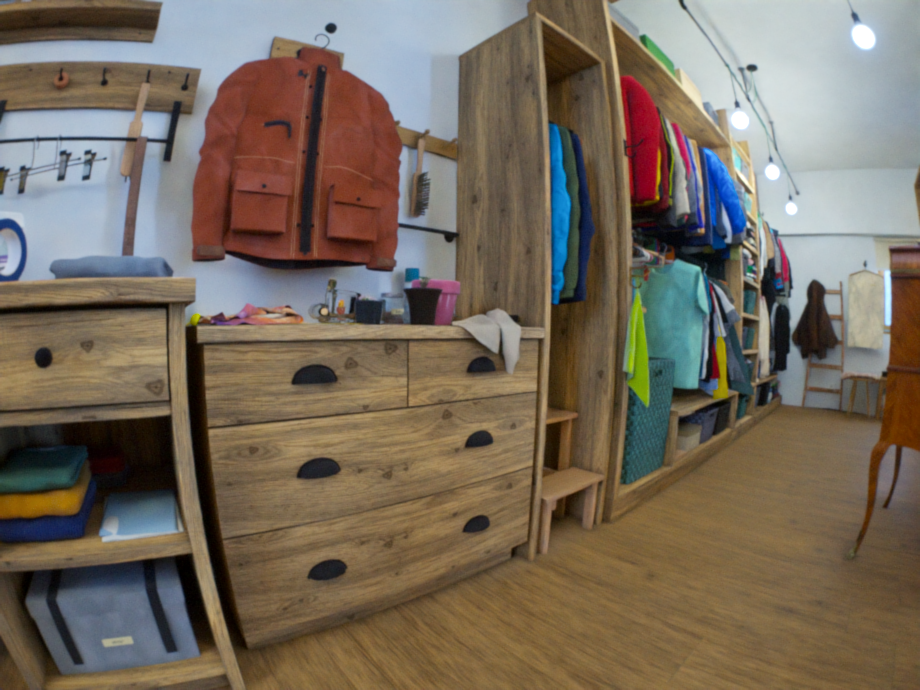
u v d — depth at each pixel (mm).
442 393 1100
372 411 988
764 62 2072
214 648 745
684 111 2247
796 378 4219
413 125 1478
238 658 824
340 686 790
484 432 1198
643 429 1846
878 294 3207
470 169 1555
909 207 2699
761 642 808
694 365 2185
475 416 1177
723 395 2308
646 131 1576
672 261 2241
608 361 1619
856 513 1391
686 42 2142
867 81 1711
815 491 1737
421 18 1431
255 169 1001
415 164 1504
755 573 1147
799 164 3571
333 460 925
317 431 899
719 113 2605
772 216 4148
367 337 943
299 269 1167
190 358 990
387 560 1035
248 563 810
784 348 3890
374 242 1250
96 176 852
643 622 1008
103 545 579
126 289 545
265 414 824
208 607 674
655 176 1579
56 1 531
